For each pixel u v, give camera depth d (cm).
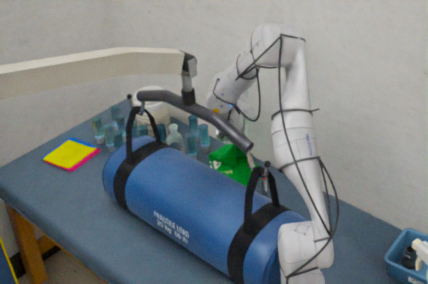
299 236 119.4
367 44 157.3
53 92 222.6
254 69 142.9
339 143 178.1
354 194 182.4
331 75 169.7
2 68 110.1
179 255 163.3
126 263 161.7
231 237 147.7
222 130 144.0
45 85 115.4
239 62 143.1
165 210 160.3
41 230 182.2
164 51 138.4
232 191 159.2
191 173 166.0
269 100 190.9
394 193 171.6
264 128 197.9
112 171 173.5
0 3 197.4
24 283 230.4
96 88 237.4
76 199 184.7
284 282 123.3
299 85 131.2
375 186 175.4
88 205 182.1
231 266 147.6
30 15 206.8
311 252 118.5
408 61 151.1
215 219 152.0
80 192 187.4
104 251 165.7
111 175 173.5
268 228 146.8
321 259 119.0
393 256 155.6
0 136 210.9
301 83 131.4
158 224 163.7
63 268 236.1
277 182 187.5
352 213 174.3
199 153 202.0
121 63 128.2
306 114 128.2
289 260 118.4
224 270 150.9
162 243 167.4
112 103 245.8
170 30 210.4
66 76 118.5
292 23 171.6
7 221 222.9
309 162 124.4
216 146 204.9
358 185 179.8
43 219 178.8
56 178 193.8
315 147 127.3
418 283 148.3
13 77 109.7
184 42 207.9
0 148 212.2
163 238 169.0
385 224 170.0
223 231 149.3
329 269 156.9
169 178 165.0
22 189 189.9
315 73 173.4
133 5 219.0
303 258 118.5
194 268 159.2
